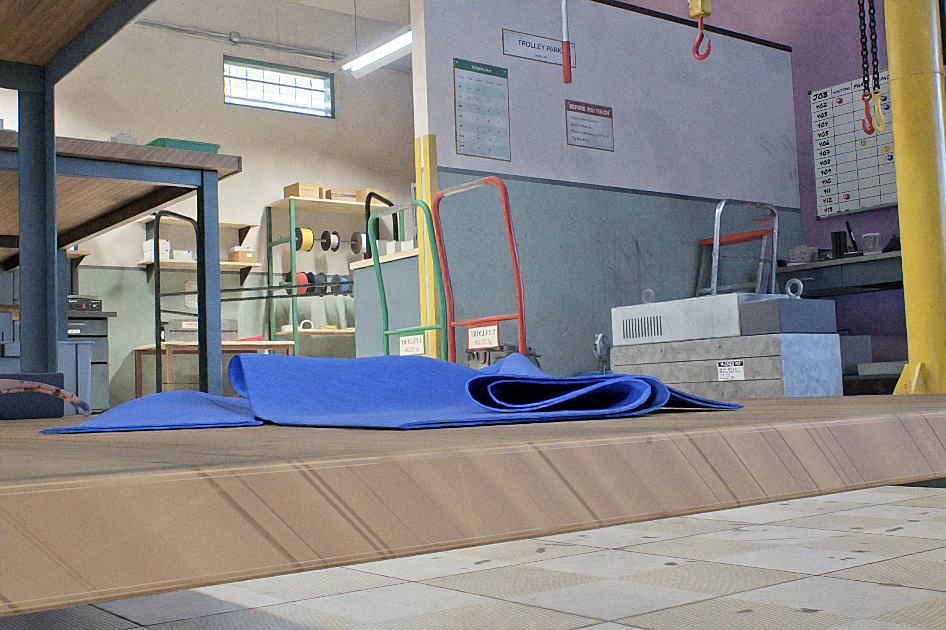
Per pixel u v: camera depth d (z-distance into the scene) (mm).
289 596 1133
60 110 7383
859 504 1756
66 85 7422
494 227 4802
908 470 270
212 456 182
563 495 200
